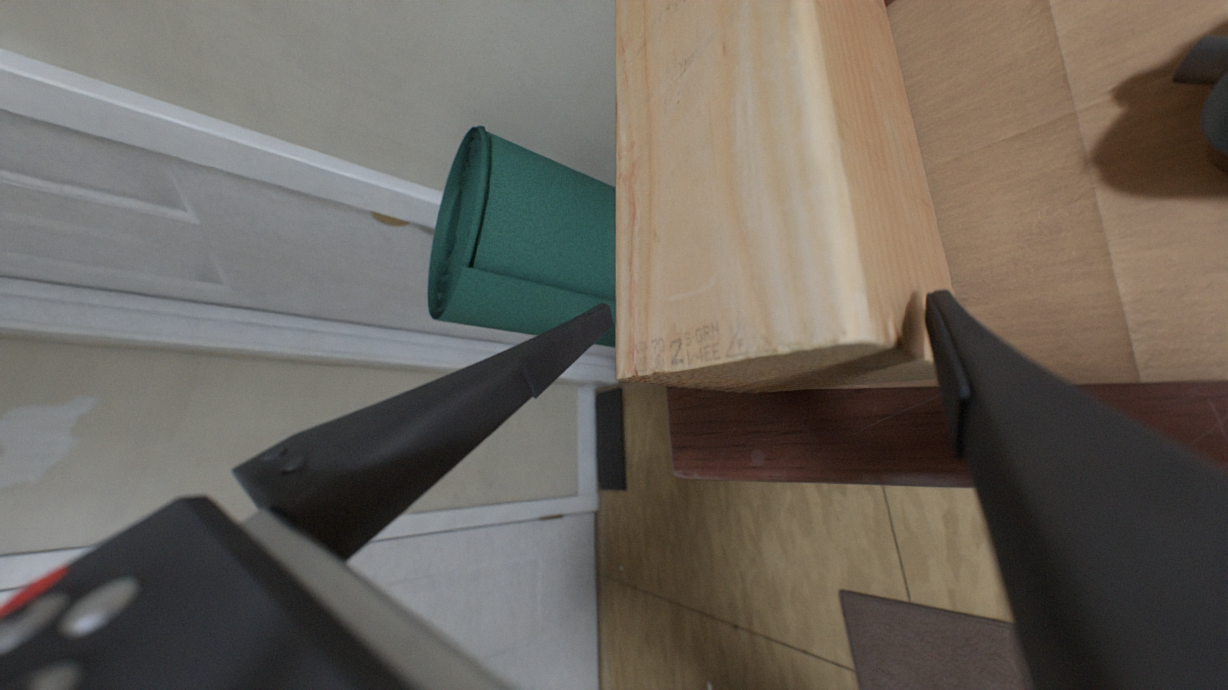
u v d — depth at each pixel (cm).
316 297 94.3
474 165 30.3
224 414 106.4
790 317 9.4
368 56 30.6
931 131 15.3
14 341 89.8
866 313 8.4
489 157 27.9
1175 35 10.8
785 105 10.4
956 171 14.4
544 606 140.4
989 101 14.0
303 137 37.9
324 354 107.1
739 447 20.7
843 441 16.6
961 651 68.7
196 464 100.9
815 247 9.2
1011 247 12.9
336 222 65.6
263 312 100.8
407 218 48.4
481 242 27.5
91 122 33.6
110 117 33.2
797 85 10.2
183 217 63.3
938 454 14.0
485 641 127.3
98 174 53.6
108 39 28.7
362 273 83.4
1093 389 11.4
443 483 132.5
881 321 8.7
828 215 9.1
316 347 106.1
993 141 13.7
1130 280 10.8
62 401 91.4
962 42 14.9
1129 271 10.9
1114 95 11.6
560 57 31.3
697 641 113.5
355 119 36.1
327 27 28.5
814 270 9.1
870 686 78.4
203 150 37.0
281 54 30.2
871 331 8.4
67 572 5.4
